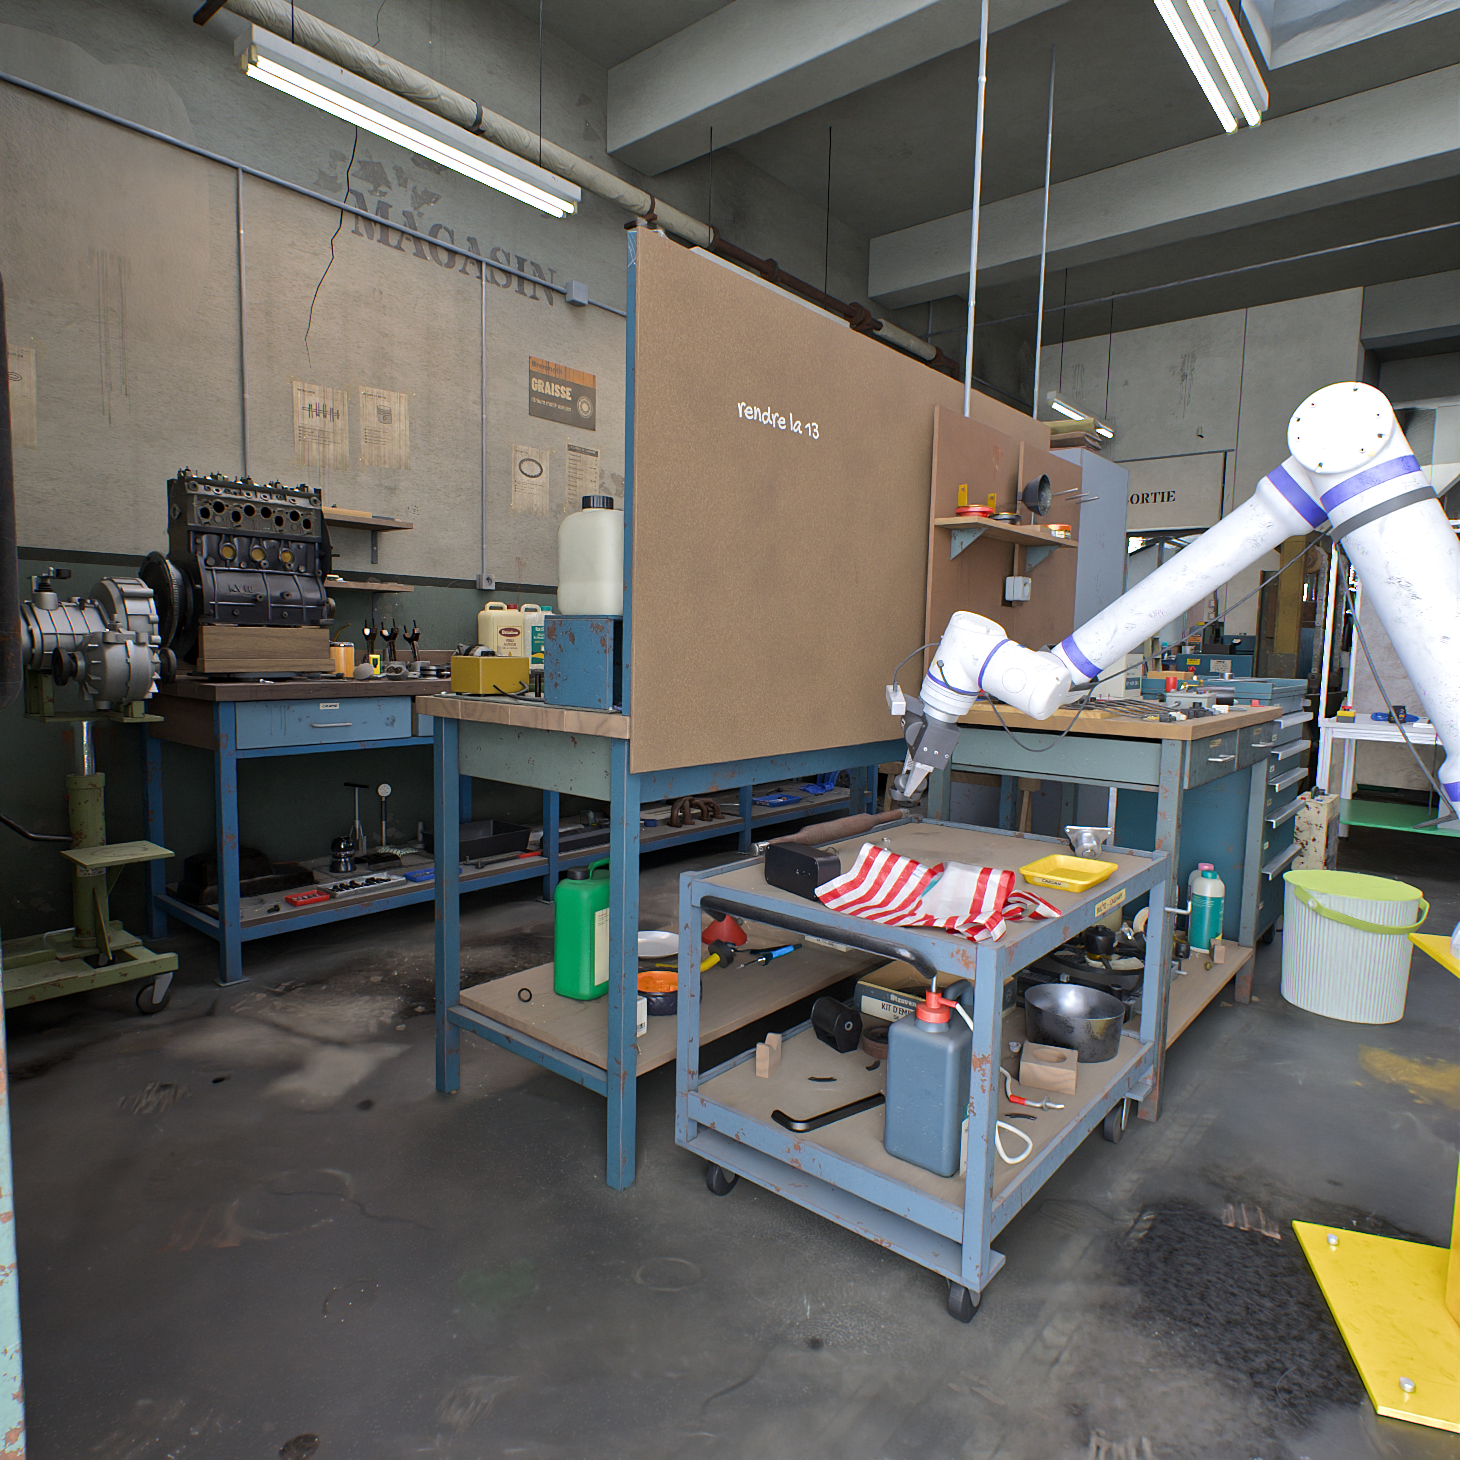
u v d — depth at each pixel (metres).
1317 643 6.249
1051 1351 1.391
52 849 2.975
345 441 3.598
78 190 2.893
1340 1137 2.025
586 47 4.265
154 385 3.092
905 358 2.237
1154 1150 1.956
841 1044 1.912
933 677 1.710
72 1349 1.355
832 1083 1.784
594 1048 1.874
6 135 2.749
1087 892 1.689
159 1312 1.432
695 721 1.764
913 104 4.660
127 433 3.044
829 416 2.018
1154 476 7.825
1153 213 5.084
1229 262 6.470
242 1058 2.287
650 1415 1.261
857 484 2.121
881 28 3.506
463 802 4.022
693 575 1.728
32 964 2.462
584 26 4.119
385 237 3.657
